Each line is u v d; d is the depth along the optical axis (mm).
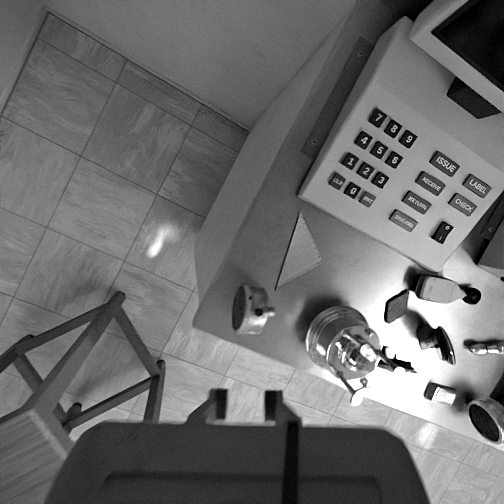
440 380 548
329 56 437
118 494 162
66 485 157
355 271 483
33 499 569
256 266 450
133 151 1235
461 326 539
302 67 676
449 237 467
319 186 422
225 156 1307
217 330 454
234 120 1265
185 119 1254
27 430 548
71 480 160
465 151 423
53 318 1273
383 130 404
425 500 162
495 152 432
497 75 333
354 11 424
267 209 440
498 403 531
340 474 174
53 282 1252
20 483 560
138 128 1226
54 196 1205
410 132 404
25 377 1155
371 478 173
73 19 1087
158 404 1099
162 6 738
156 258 1316
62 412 1216
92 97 1178
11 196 1176
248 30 667
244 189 627
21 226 1198
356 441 196
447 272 516
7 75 1081
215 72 942
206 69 952
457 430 574
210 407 235
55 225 1221
